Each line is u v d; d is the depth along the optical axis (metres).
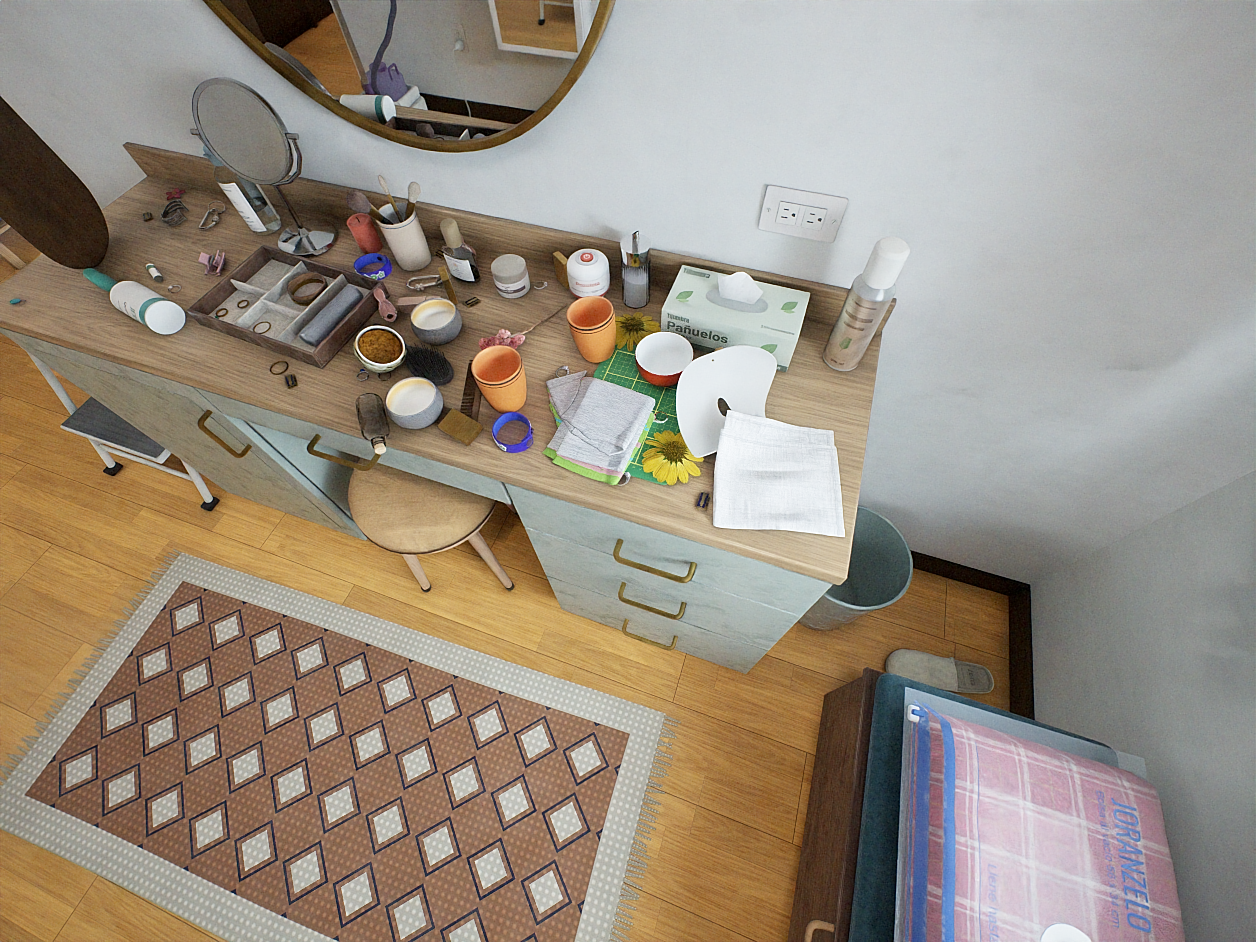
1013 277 0.764
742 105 0.698
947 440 1.074
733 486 0.757
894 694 0.930
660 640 1.321
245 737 1.339
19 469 1.773
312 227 1.069
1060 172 0.642
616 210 0.891
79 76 1.048
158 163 1.156
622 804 1.244
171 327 0.941
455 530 1.141
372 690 1.387
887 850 0.819
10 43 1.037
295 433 0.951
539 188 0.906
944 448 1.095
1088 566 1.213
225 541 1.618
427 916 1.150
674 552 0.815
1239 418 0.825
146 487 1.723
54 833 1.246
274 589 1.533
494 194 0.948
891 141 0.675
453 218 1.003
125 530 1.646
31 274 1.044
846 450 0.788
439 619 1.479
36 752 1.334
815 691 1.359
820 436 0.800
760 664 1.396
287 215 1.119
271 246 1.068
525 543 1.588
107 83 1.039
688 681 1.380
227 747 1.328
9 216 0.884
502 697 1.370
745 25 0.627
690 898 1.155
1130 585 1.080
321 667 1.420
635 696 1.365
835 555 0.706
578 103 0.767
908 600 1.471
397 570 1.556
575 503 0.782
